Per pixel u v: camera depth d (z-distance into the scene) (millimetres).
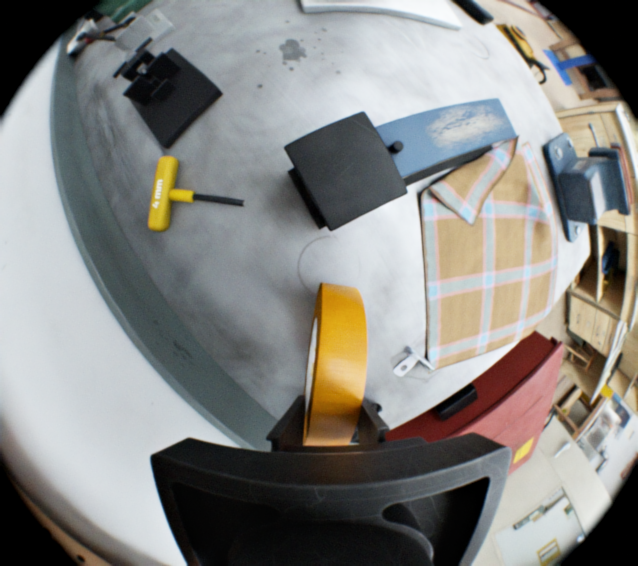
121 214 189
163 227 184
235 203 189
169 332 206
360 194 132
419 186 190
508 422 278
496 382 297
